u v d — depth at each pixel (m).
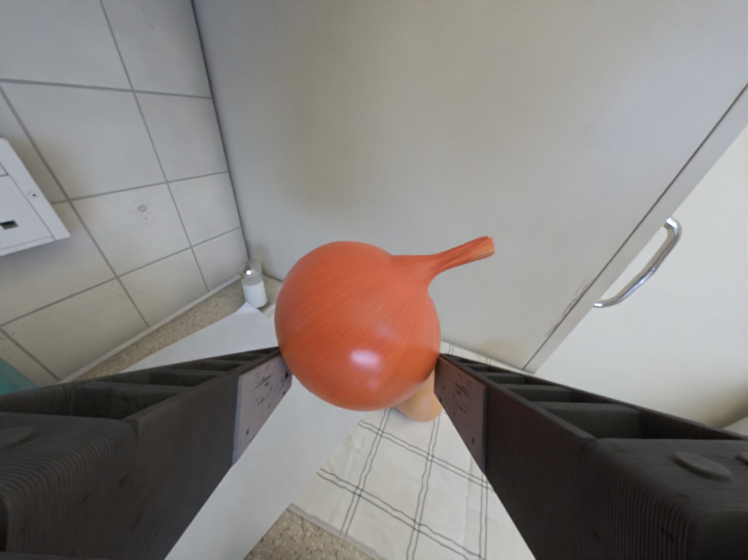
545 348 0.345
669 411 0.857
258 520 0.209
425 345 0.080
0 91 0.189
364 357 0.069
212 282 0.435
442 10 0.211
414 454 0.265
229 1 0.272
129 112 0.265
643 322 0.744
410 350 0.075
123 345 0.331
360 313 0.071
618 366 0.847
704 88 0.177
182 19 0.281
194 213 0.367
